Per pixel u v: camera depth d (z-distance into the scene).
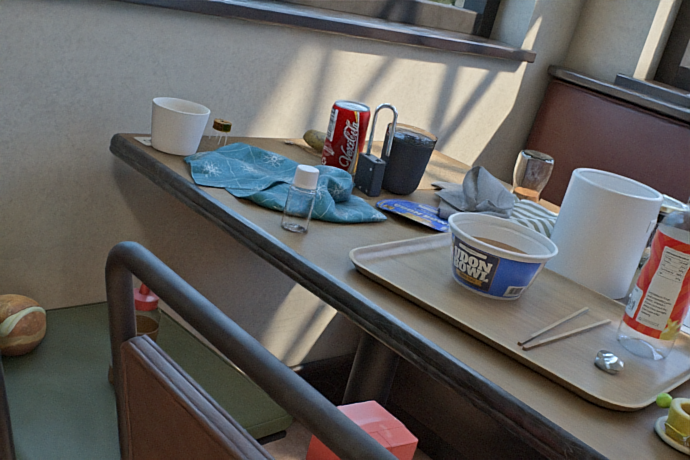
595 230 1.169
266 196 1.201
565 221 1.203
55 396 1.092
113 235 1.523
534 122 2.260
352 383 1.488
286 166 1.368
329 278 1.023
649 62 2.126
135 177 1.504
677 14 2.117
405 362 2.027
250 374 0.468
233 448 0.517
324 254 1.090
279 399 0.450
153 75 1.445
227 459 0.521
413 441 0.756
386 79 1.822
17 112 1.314
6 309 1.130
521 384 0.878
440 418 1.959
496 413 0.852
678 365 1.021
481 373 0.880
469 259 1.064
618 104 2.067
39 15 1.276
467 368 0.884
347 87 1.756
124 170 1.483
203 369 1.242
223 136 1.517
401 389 2.041
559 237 1.212
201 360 1.269
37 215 1.408
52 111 1.351
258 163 1.368
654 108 1.979
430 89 1.930
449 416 1.939
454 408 1.928
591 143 2.102
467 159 2.130
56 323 1.263
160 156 1.312
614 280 1.189
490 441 1.861
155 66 1.440
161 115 1.311
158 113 1.314
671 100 2.005
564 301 1.134
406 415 2.085
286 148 1.547
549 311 1.085
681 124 1.960
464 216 1.143
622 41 2.117
